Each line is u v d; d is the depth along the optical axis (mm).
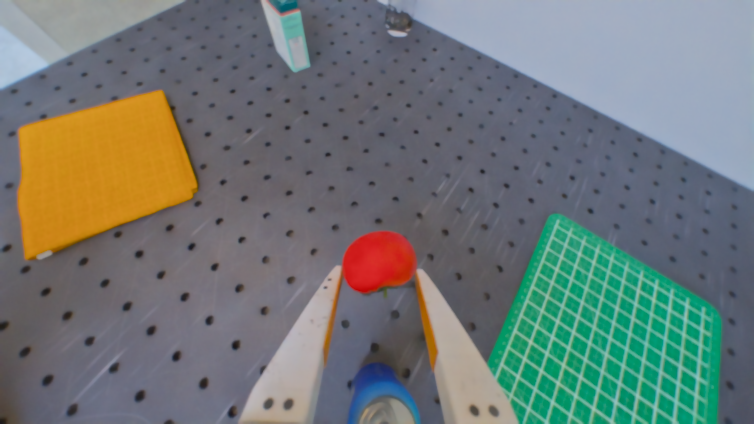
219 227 378
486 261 391
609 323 364
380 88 531
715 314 383
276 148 446
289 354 121
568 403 318
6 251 344
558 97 568
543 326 355
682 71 439
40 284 326
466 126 506
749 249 441
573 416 312
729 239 446
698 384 339
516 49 566
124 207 363
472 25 582
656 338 360
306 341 128
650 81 473
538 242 409
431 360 136
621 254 412
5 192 372
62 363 294
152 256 352
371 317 343
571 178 481
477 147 486
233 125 459
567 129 527
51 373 289
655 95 484
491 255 396
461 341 133
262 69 526
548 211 438
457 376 115
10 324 305
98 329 311
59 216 352
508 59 591
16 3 934
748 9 354
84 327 310
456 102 533
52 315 313
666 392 332
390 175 442
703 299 394
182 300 336
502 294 371
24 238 335
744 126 443
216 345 315
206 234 372
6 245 343
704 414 325
